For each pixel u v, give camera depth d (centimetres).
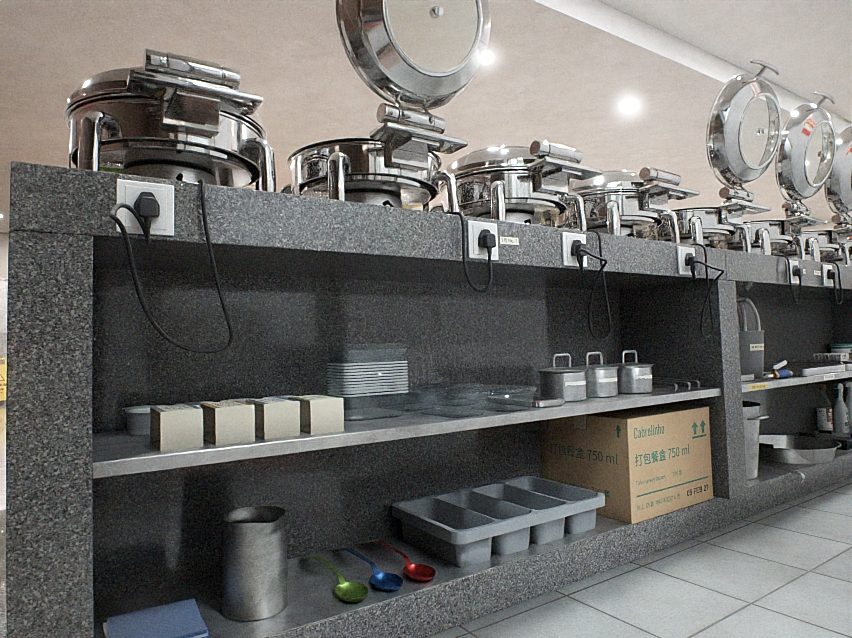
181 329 132.9
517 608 134.6
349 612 113.5
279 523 115.4
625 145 574.4
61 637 83.4
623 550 159.2
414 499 161.4
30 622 81.4
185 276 134.2
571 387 157.1
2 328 837.7
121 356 125.6
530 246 141.5
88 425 87.3
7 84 402.0
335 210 112.9
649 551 165.4
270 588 112.3
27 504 82.3
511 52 383.6
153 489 127.3
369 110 471.8
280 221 106.5
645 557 163.5
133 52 366.7
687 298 196.6
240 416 104.7
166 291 131.6
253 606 110.5
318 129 509.3
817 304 315.9
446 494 166.7
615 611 131.3
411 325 167.8
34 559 82.3
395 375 163.7
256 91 429.9
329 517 149.9
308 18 336.3
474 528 134.3
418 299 169.8
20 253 83.9
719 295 187.5
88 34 343.4
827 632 117.5
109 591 121.2
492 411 141.6
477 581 130.8
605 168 650.1
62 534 84.4
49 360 85.1
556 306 201.5
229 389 138.0
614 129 529.8
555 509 148.3
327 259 121.4
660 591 140.8
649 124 519.4
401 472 162.7
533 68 407.0
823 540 170.8
